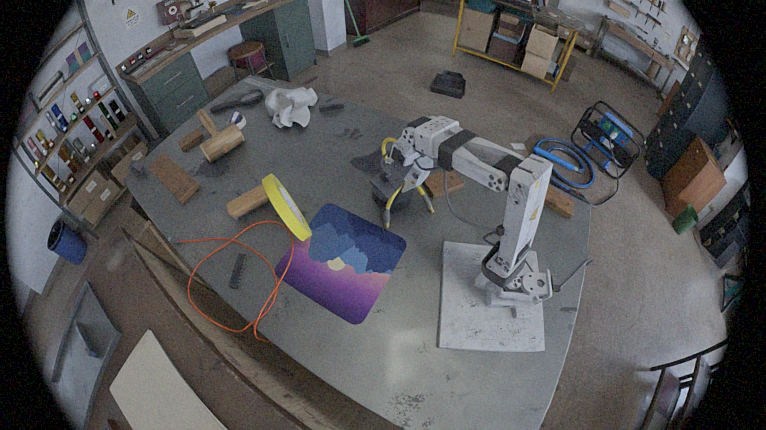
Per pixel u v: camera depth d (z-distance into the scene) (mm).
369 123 669
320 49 2740
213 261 461
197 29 1417
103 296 308
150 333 281
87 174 1289
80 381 207
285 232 496
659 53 2458
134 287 324
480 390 341
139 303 310
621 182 1749
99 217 1450
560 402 961
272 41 2118
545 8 2008
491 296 387
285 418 247
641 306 1174
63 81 752
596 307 1216
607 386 953
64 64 783
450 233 492
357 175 571
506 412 318
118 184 1633
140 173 586
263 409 250
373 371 364
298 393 382
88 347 233
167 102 1459
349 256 466
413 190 515
